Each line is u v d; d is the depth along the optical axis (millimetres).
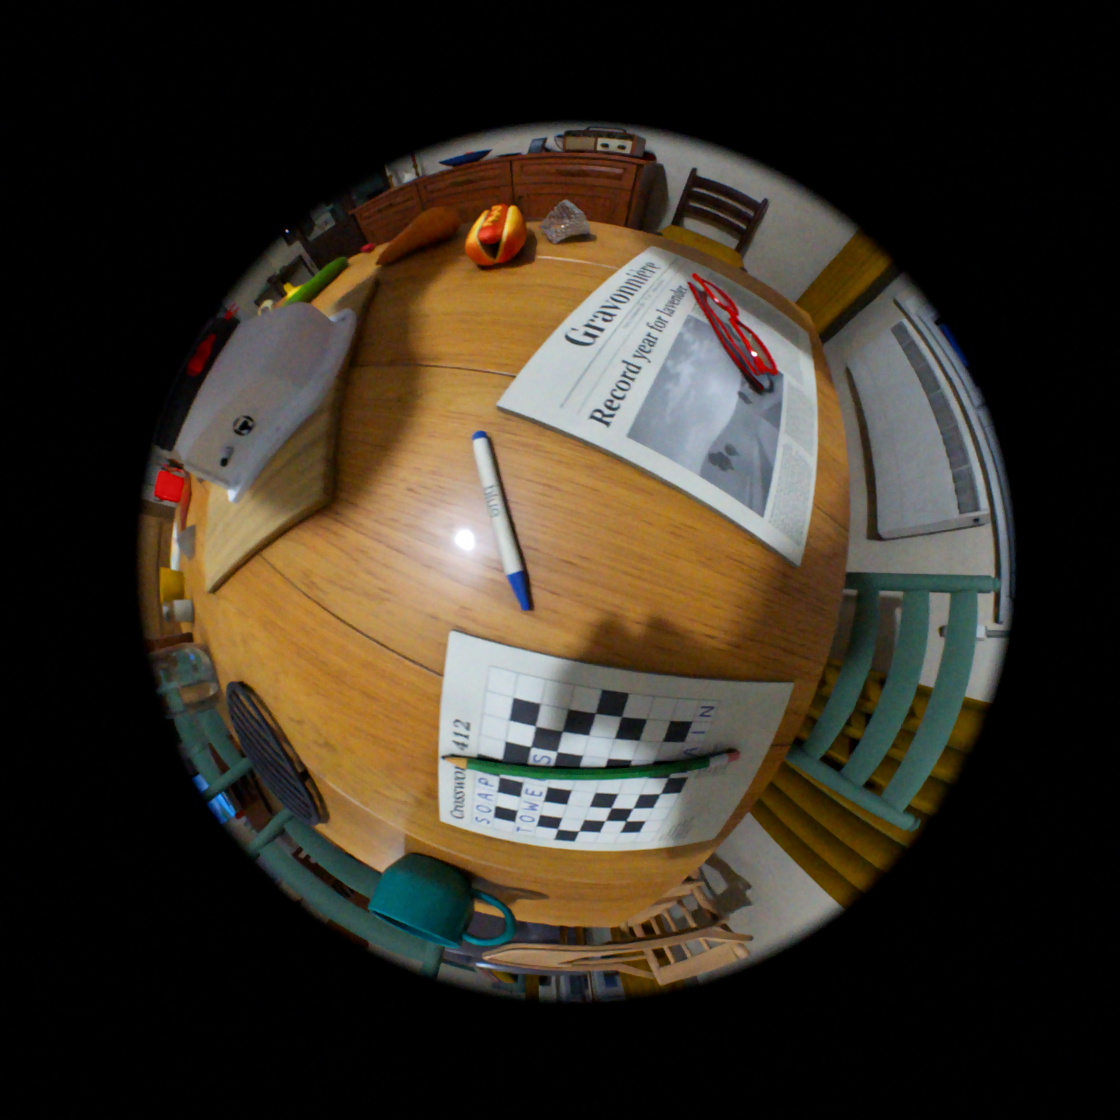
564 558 133
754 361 118
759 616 137
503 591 131
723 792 127
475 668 125
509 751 123
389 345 135
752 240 453
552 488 135
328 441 120
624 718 127
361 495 129
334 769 116
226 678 105
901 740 162
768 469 136
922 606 172
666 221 564
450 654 124
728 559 138
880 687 299
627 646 133
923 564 303
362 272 140
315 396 109
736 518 133
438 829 119
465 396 135
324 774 114
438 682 127
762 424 138
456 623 129
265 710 112
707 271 150
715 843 127
